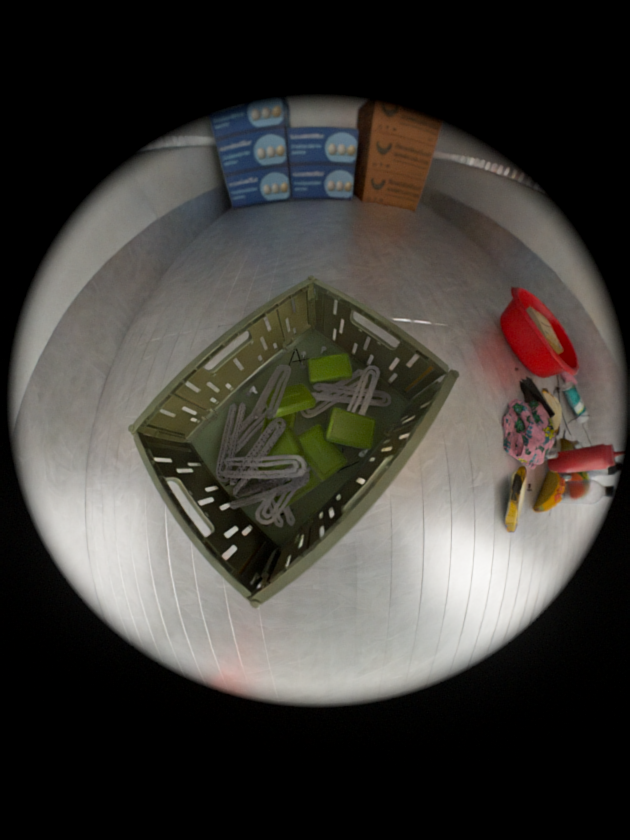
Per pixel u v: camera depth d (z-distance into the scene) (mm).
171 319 447
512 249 547
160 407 203
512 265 598
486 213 588
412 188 760
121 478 279
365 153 593
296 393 315
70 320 215
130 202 242
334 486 294
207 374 246
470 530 251
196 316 444
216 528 182
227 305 454
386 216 808
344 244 588
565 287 324
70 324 218
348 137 456
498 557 215
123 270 355
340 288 472
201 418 300
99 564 177
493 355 403
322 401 347
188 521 155
